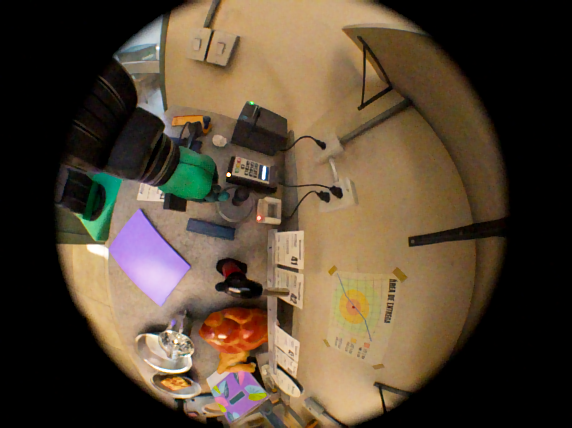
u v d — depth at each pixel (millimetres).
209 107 371
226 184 357
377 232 228
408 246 157
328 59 189
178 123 278
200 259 266
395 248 182
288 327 295
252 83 299
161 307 156
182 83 213
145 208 201
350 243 287
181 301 198
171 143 79
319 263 366
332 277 308
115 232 126
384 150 221
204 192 133
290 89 332
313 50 166
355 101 285
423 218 137
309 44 146
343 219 321
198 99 314
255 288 170
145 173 61
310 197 461
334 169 348
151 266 174
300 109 426
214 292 259
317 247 389
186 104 316
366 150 269
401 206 184
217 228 273
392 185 206
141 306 117
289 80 292
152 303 144
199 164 112
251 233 368
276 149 438
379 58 82
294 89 331
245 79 278
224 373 129
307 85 308
